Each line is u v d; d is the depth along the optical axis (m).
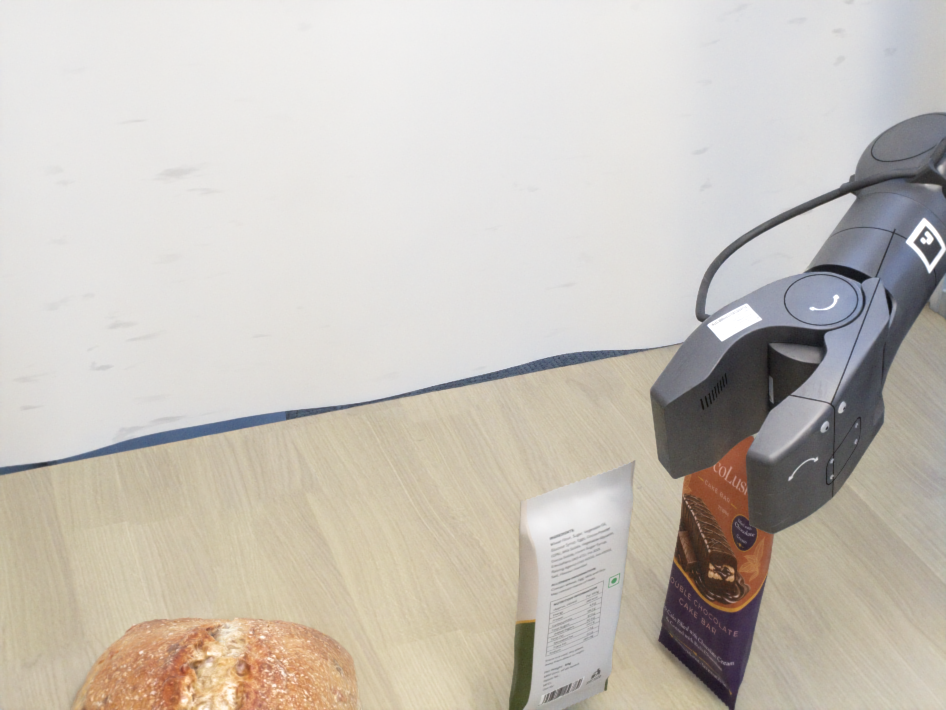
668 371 0.715
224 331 1.105
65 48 0.949
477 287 1.167
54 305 1.035
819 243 1.271
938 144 0.783
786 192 1.237
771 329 0.715
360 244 1.094
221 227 1.057
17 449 1.084
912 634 0.953
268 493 1.069
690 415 0.718
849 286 0.723
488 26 1.050
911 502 1.076
